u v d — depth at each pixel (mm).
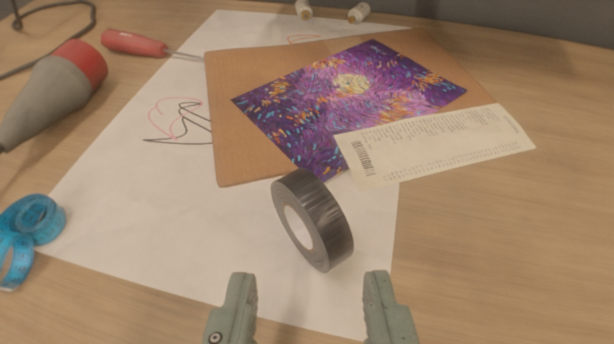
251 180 289
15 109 289
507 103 359
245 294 145
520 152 311
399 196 280
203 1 543
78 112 360
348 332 211
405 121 330
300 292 228
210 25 483
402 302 223
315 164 297
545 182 287
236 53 410
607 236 250
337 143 313
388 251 247
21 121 289
